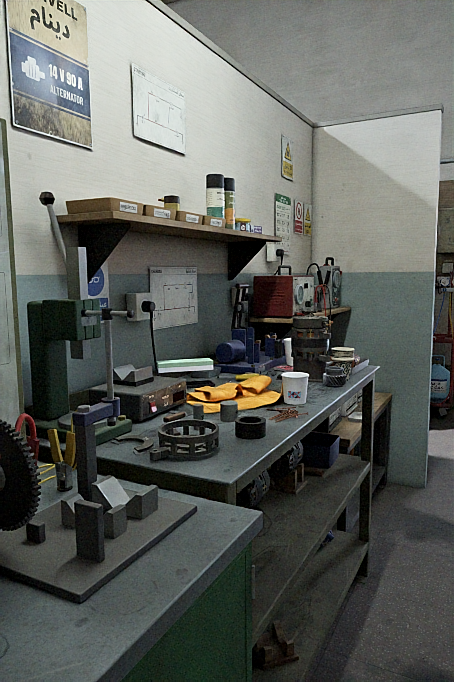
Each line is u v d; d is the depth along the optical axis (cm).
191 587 65.1
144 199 165.9
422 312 288.4
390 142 285.8
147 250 168.7
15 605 61.1
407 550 233.1
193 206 192.2
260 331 242.8
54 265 133.9
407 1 455.3
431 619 186.6
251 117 231.4
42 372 119.3
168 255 179.4
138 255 164.6
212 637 74.9
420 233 284.1
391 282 294.2
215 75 201.4
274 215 260.4
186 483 97.8
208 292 205.1
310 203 307.7
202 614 71.8
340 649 172.2
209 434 103.4
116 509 74.5
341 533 217.0
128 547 71.6
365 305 302.7
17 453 67.1
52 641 55.0
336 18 485.1
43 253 130.5
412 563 222.6
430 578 211.6
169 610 60.8
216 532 77.9
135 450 107.6
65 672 50.7
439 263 465.9
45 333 116.6
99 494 83.3
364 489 208.1
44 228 130.3
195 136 190.9
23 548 71.6
